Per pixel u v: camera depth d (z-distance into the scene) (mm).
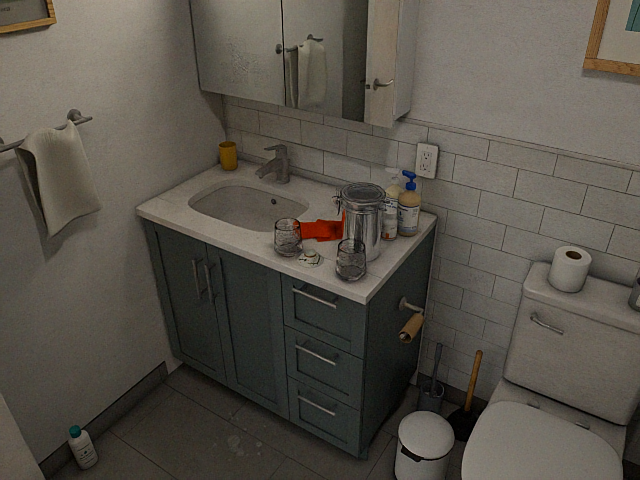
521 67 1415
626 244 1467
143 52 1698
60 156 1463
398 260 1548
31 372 1676
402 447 1697
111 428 2048
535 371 1624
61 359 1767
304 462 1922
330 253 1580
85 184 1558
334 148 1886
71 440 1808
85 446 1842
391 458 1934
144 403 2157
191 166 2047
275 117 1971
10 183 1441
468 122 1572
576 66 1337
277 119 1970
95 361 1904
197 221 1748
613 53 1266
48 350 1711
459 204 1710
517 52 1402
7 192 1441
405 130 1694
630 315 1390
